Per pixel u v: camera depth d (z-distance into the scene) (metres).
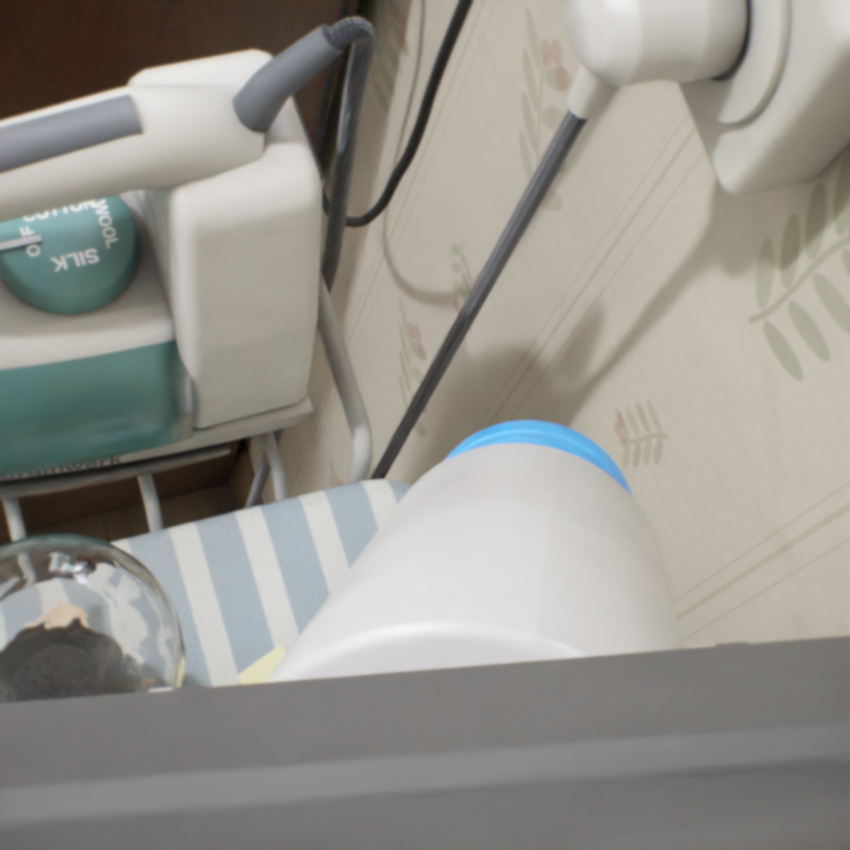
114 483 1.320
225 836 0.105
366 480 0.550
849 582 0.462
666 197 0.517
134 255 0.476
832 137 0.398
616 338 0.580
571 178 0.586
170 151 0.425
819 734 0.109
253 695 0.129
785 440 0.479
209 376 0.494
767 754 0.109
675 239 0.518
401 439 0.669
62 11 0.672
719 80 0.401
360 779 0.110
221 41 0.734
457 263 0.731
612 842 0.098
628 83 0.385
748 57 0.384
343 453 1.034
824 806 0.101
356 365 0.950
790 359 0.465
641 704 0.117
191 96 0.432
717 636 0.555
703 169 0.489
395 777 0.110
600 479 0.234
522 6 0.593
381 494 0.541
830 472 0.458
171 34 0.715
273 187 0.443
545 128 0.599
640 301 0.553
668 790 0.106
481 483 0.218
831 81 0.366
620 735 0.111
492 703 0.121
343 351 0.561
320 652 0.168
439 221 0.742
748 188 0.414
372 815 0.106
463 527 0.197
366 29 0.419
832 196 0.425
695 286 0.512
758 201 0.462
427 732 0.115
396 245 0.816
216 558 0.520
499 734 0.113
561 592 0.178
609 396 0.598
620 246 0.559
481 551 0.187
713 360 0.511
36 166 0.415
